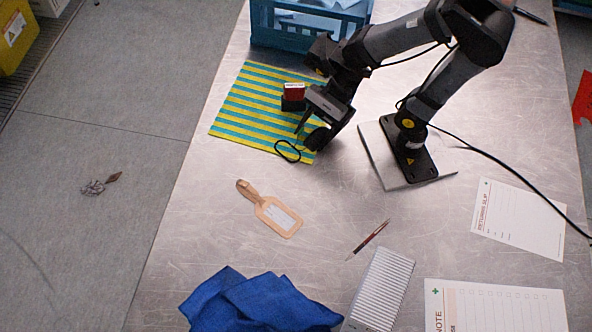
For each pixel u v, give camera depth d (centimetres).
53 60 242.4
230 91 112.2
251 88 112.8
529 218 97.3
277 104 110.5
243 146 104.6
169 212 95.9
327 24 123.9
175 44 250.0
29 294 178.7
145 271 89.3
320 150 104.0
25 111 224.7
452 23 68.1
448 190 100.4
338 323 83.8
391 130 105.1
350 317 72.7
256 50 119.8
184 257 91.0
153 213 198.8
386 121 107.5
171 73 239.3
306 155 103.5
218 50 248.4
